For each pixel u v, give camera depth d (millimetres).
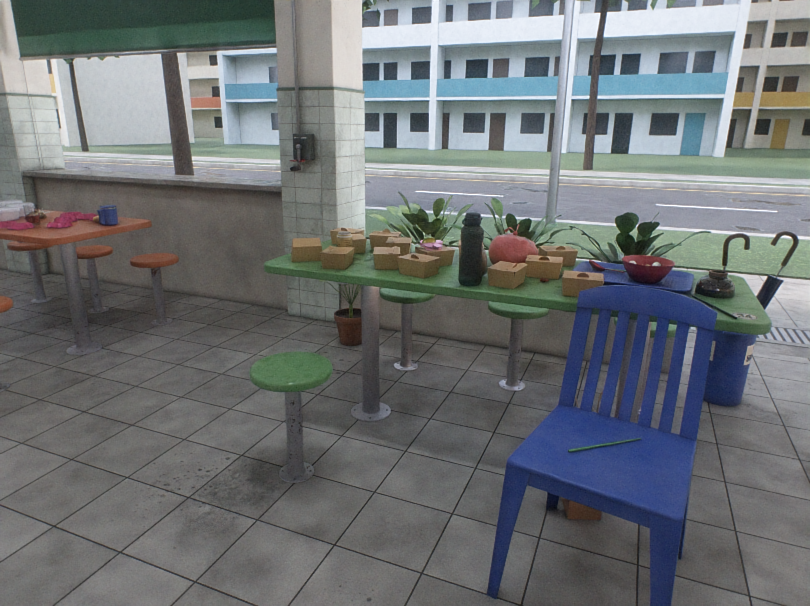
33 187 4825
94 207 4617
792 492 2102
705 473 2213
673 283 2039
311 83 3469
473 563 1744
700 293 1920
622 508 1364
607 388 1752
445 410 2684
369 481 2141
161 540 1826
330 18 3310
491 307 2779
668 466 1485
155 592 1623
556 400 2794
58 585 1644
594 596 1625
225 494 2057
